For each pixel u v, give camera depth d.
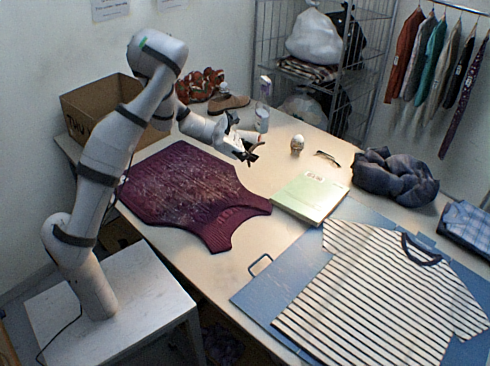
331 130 2.600
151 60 0.550
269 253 0.966
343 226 1.037
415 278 0.877
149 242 0.985
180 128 0.929
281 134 1.479
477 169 2.110
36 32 1.117
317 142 1.442
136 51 0.545
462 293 0.825
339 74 1.796
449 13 1.730
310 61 1.995
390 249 0.964
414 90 1.990
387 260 0.931
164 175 1.203
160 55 0.542
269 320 0.788
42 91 1.285
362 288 0.856
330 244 0.977
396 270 0.902
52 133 1.433
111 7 1.316
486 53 1.684
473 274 0.881
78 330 0.739
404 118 2.411
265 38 2.249
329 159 1.345
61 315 0.765
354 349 0.718
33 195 1.500
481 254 0.910
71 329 0.738
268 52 2.358
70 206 1.726
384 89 2.417
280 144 1.415
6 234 1.452
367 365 0.682
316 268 0.915
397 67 1.796
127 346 0.723
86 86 1.383
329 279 0.881
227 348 1.258
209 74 1.840
